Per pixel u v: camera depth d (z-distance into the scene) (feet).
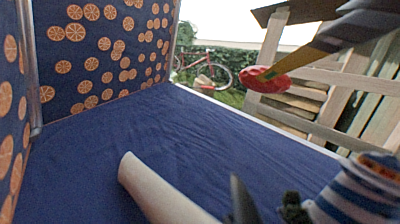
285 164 0.670
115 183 0.539
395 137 1.523
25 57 0.656
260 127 0.951
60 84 0.862
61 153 0.658
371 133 2.394
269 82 0.608
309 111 3.477
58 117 0.902
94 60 0.998
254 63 6.844
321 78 1.897
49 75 0.804
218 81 8.476
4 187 0.403
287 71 0.533
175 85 1.690
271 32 2.325
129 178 0.475
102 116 0.970
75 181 0.538
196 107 1.177
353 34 0.386
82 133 0.796
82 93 0.989
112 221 0.430
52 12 0.743
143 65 1.431
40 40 0.733
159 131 0.851
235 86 7.647
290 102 3.731
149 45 1.426
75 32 0.855
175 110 1.108
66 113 0.936
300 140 0.855
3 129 0.415
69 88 0.911
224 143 0.783
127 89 1.336
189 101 1.282
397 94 1.468
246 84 0.704
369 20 0.379
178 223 0.320
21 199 0.471
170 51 1.729
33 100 0.735
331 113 3.077
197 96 1.404
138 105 1.153
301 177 0.609
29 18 0.634
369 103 2.569
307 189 0.560
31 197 0.479
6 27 0.478
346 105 3.171
